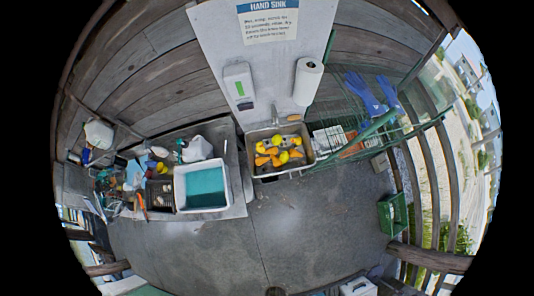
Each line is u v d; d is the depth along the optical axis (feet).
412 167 3.931
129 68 1.119
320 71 1.514
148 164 2.861
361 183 5.511
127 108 1.818
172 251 4.402
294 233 4.943
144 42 0.929
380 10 0.995
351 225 4.937
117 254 3.284
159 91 1.939
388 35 1.480
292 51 1.554
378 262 4.114
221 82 1.822
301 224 5.058
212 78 2.191
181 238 4.701
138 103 1.899
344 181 5.569
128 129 1.970
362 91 1.705
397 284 2.690
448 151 2.021
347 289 3.212
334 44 1.895
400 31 1.272
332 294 3.526
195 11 0.721
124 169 2.902
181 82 1.998
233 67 1.513
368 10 1.079
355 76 1.835
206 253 4.556
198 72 1.948
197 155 2.358
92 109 1.032
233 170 2.955
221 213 2.659
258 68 1.749
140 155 3.066
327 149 3.894
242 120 3.024
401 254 3.143
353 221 4.990
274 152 3.367
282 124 3.216
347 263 4.327
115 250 3.371
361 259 4.319
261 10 0.929
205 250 4.603
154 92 1.895
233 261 4.501
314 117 4.688
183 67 1.721
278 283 4.146
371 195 5.311
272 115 2.903
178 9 0.785
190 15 0.739
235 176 2.915
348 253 4.503
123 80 1.216
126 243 3.966
